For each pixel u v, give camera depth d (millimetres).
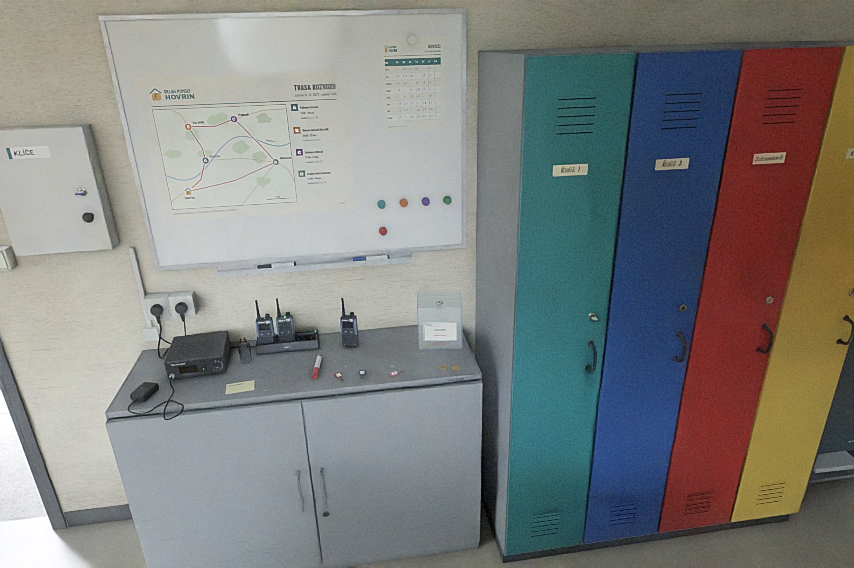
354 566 2186
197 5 1749
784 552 2196
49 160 1787
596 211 1639
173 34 1759
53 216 1852
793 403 2041
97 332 2099
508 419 1914
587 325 1783
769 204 1715
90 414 2222
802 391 2025
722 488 2154
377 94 1915
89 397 2194
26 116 1795
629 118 1564
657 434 2001
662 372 1899
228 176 1944
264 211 2008
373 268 2165
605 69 1488
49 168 1795
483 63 1857
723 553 2199
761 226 1740
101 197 1867
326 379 1924
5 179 1789
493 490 2231
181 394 1863
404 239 2126
